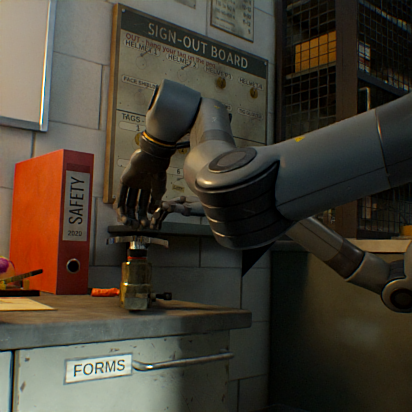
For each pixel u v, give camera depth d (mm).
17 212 1320
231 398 1864
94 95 1561
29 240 1246
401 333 1589
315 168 511
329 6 2052
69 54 1515
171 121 834
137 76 1628
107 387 760
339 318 1764
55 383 708
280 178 514
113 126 1563
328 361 1782
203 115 770
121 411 773
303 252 1905
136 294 884
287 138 2115
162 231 1470
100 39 1583
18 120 1388
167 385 830
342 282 1768
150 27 1669
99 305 933
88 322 725
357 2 2009
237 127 1903
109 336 744
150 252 1666
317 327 1830
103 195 1559
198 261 1796
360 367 1686
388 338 1620
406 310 1072
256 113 1973
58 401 709
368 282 1079
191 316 844
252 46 2023
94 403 745
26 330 666
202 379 878
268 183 512
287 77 2075
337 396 1742
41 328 679
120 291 906
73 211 1154
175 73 1727
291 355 1907
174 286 1722
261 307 1986
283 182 513
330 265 1101
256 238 528
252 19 2023
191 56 1776
